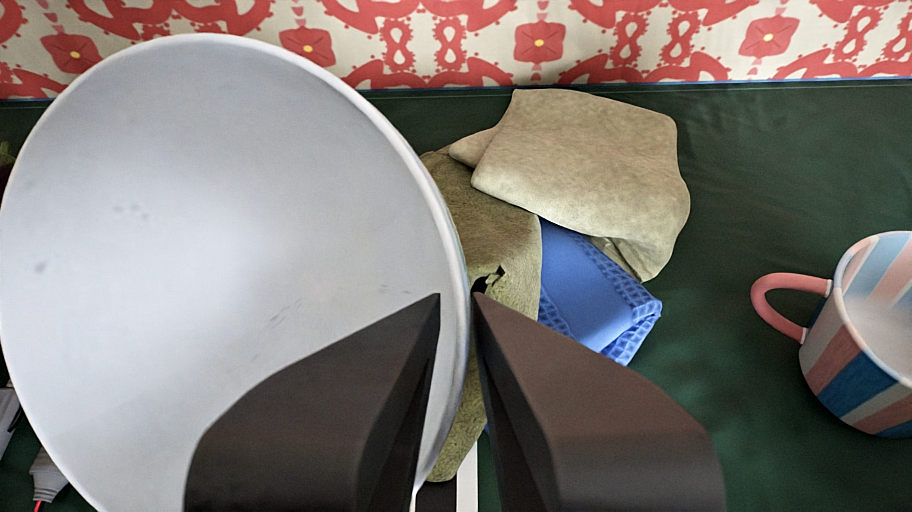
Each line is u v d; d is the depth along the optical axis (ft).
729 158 1.713
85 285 0.552
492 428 0.397
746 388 1.326
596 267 1.397
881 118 1.800
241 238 0.611
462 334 0.392
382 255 0.576
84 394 0.538
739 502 1.193
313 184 0.579
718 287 1.472
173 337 0.600
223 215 0.600
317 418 0.253
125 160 0.532
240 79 0.480
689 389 1.326
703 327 1.411
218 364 0.610
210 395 0.597
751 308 1.439
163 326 0.597
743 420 1.286
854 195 1.633
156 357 0.589
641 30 1.734
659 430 0.243
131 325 0.581
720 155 1.720
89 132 0.493
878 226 1.574
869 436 1.264
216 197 0.590
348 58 1.780
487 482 1.218
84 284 0.551
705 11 1.691
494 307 0.426
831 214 1.597
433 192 0.391
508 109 1.803
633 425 0.247
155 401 0.574
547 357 0.326
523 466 0.365
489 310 0.419
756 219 1.589
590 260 1.407
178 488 0.531
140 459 0.538
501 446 0.374
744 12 1.697
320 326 0.609
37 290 0.520
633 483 0.229
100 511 0.492
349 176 0.557
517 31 1.724
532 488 0.354
